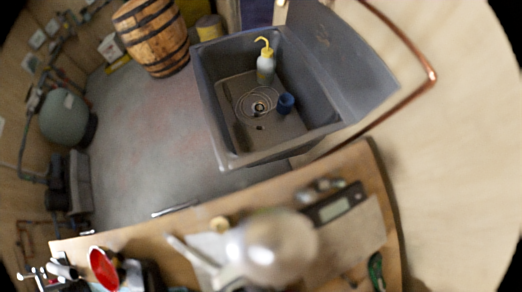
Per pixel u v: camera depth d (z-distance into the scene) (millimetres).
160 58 1143
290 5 383
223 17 1434
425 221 203
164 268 250
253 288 196
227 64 569
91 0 540
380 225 255
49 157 760
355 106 359
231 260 261
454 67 79
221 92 621
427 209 199
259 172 1208
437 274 126
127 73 1507
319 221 267
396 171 288
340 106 386
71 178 868
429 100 155
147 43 924
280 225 166
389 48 191
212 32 1279
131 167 1203
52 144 830
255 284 201
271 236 159
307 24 372
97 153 1233
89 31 954
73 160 933
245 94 618
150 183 1173
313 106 484
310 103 493
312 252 161
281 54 533
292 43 447
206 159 1230
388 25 148
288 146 357
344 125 372
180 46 1202
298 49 439
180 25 1042
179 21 1004
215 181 1188
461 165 110
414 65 157
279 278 150
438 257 141
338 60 342
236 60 566
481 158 65
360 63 278
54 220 538
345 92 375
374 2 152
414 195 238
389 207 284
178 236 271
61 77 916
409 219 256
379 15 150
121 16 593
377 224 255
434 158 174
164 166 1211
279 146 356
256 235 163
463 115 92
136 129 1297
